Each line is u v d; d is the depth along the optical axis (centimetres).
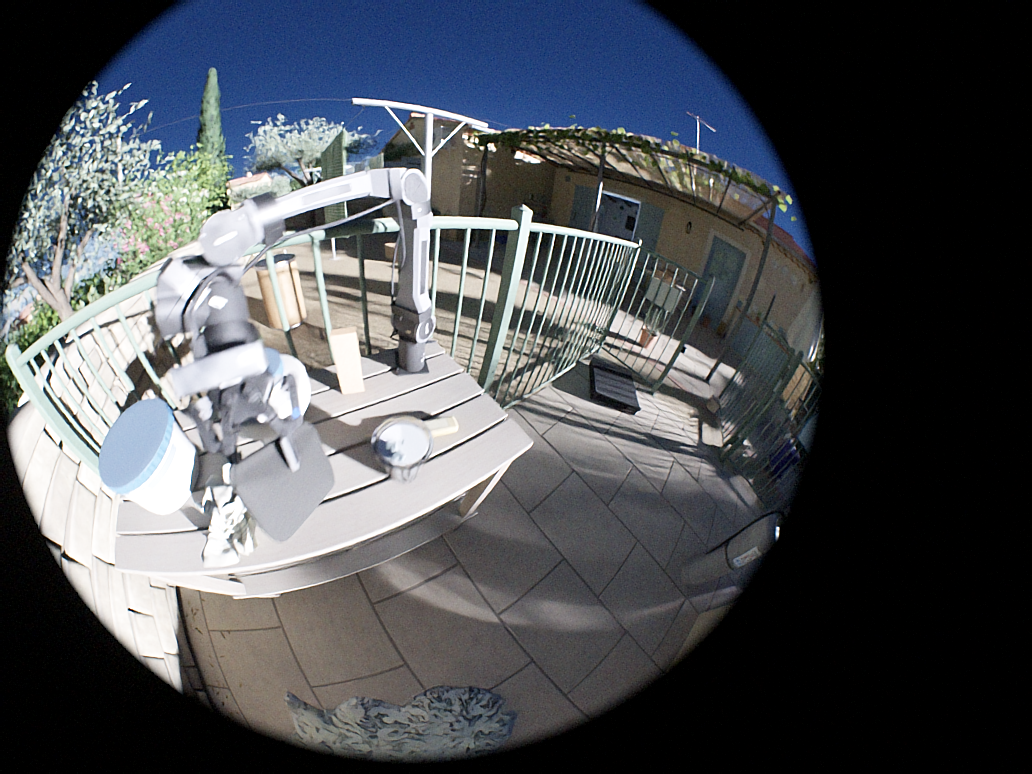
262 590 41.0
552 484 101.6
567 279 378.0
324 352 190.6
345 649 40.9
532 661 31.2
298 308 217.9
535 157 495.1
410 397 52.1
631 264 143.1
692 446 95.2
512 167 495.5
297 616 49.5
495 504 96.5
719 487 58.1
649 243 385.3
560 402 148.6
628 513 76.8
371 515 31.3
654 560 48.9
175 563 16.1
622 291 158.2
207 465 33.3
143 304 91.7
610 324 177.1
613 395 139.1
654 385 142.5
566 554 69.8
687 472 81.1
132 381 72.0
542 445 122.2
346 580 67.0
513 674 27.9
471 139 413.3
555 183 576.0
